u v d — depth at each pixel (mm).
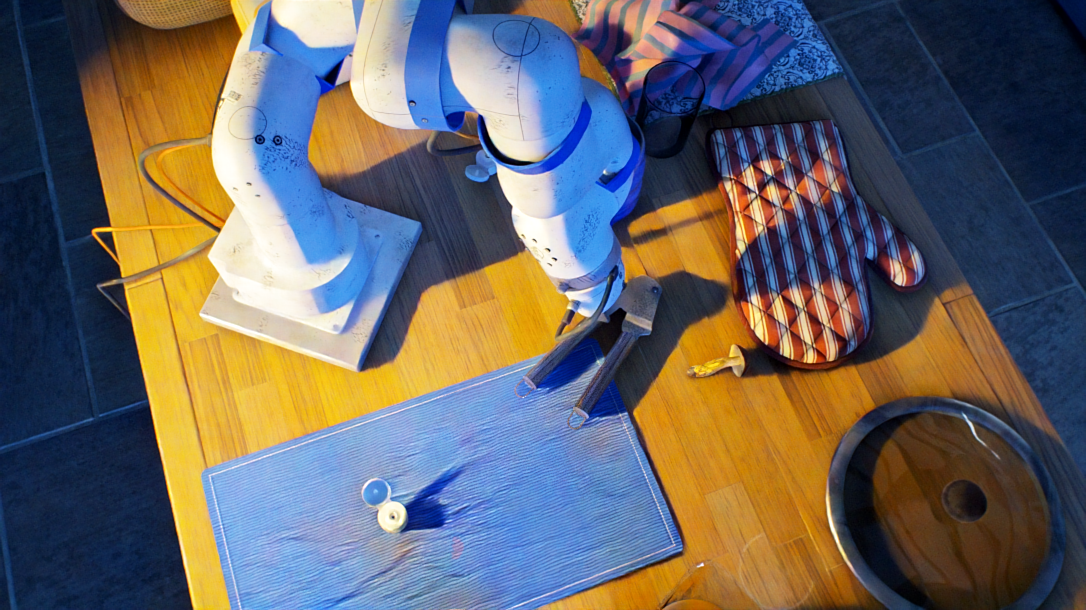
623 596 930
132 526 1836
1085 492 983
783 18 1218
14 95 2224
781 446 995
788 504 970
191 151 1121
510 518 956
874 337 1046
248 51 817
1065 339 2037
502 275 1066
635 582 936
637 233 1091
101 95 1150
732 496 972
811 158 1107
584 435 992
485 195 1107
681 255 1081
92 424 1916
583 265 878
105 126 1133
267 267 960
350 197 1102
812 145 1114
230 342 1027
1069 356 2021
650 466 983
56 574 1797
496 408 1002
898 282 1055
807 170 1101
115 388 1945
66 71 2254
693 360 1031
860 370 1031
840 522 954
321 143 1130
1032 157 2219
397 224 1069
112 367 1963
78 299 2022
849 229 1067
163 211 1089
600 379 996
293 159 808
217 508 954
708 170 1127
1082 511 975
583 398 990
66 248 2070
